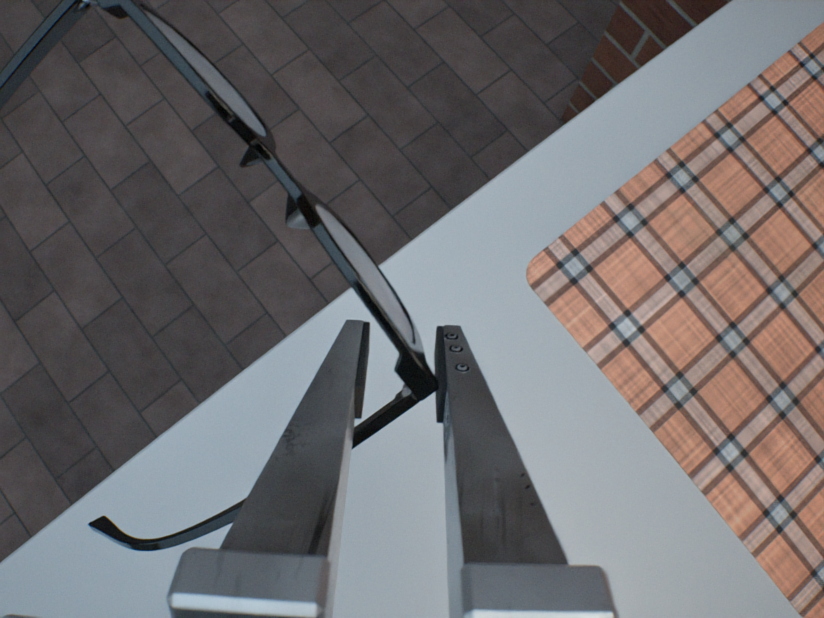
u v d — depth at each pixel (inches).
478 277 15.58
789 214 16.07
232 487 14.48
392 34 51.12
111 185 48.02
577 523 14.52
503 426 5.76
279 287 46.80
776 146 16.44
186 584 3.85
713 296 15.57
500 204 15.96
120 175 48.19
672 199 16.04
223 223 47.64
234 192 48.13
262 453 14.64
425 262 15.62
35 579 13.92
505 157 49.25
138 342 45.74
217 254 47.16
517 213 15.93
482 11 51.79
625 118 16.53
